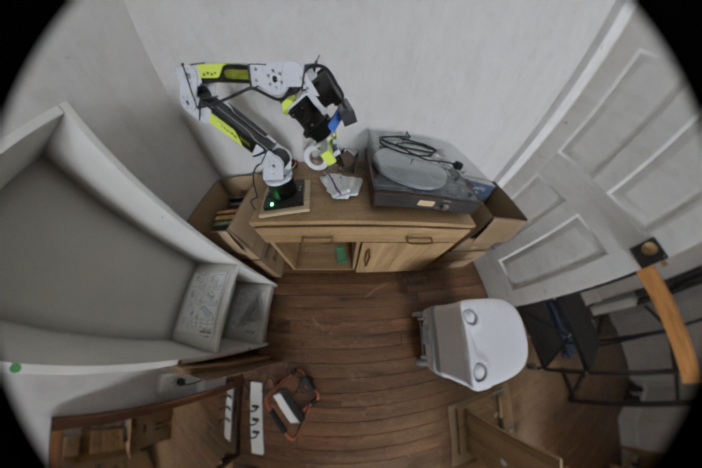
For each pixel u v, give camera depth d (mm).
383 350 727
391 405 566
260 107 417
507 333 404
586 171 257
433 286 942
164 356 205
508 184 690
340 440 463
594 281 254
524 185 585
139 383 185
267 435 441
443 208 408
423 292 918
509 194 694
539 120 346
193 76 129
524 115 357
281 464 362
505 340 390
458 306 478
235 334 648
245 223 534
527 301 585
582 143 238
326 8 180
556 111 261
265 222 414
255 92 366
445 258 843
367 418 531
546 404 402
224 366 346
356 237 497
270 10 162
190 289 450
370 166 463
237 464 316
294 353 697
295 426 488
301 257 866
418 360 666
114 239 191
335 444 450
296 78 168
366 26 226
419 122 494
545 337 565
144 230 278
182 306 412
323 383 624
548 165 424
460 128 488
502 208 635
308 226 438
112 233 184
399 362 691
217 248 419
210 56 220
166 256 373
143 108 196
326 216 432
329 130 279
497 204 665
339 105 250
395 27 222
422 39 241
